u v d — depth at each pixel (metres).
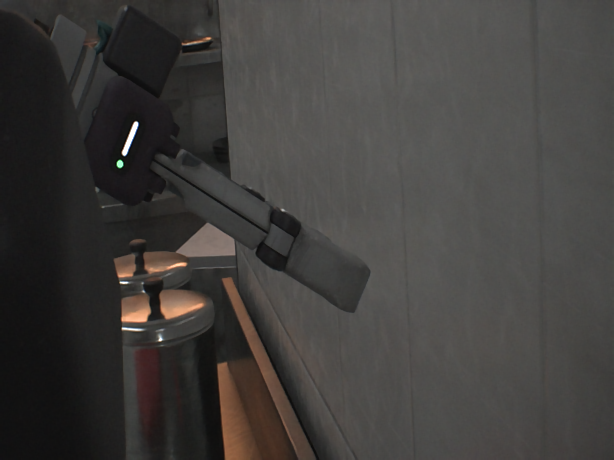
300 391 1.032
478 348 0.492
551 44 0.380
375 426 0.720
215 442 1.137
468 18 0.466
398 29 0.579
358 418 0.774
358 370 0.759
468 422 0.516
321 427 0.932
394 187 0.618
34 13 0.377
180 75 3.190
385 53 0.611
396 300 0.636
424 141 0.550
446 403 0.551
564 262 0.386
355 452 0.795
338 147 0.760
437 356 0.560
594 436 0.370
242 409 1.317
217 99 3.222
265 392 1.088
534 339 0.422
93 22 3.083
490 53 0.443
